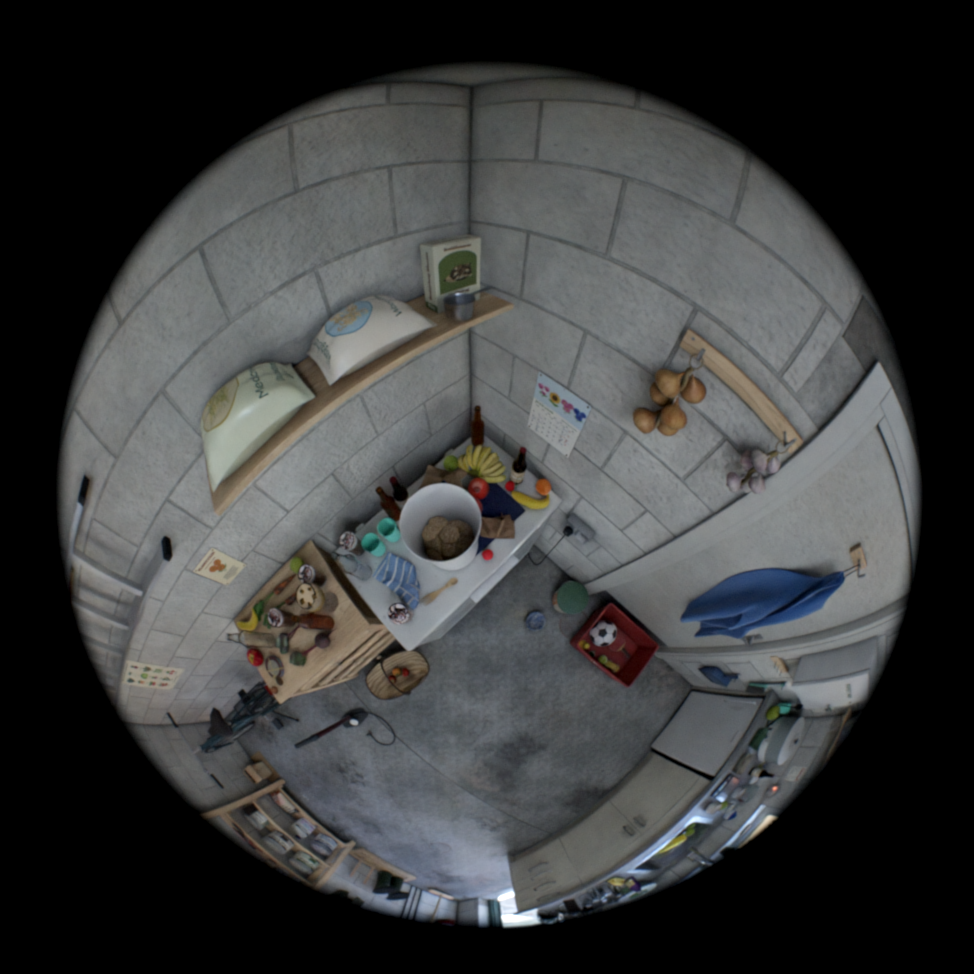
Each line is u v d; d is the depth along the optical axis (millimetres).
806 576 412
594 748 1327
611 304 525
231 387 357
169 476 373
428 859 691
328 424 787
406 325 529
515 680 1592
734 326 331
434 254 481
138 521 297
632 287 452
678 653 1342
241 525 694
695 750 856
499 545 1132
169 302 156
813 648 391
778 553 527
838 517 285
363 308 480
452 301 619
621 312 523
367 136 158
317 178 204
